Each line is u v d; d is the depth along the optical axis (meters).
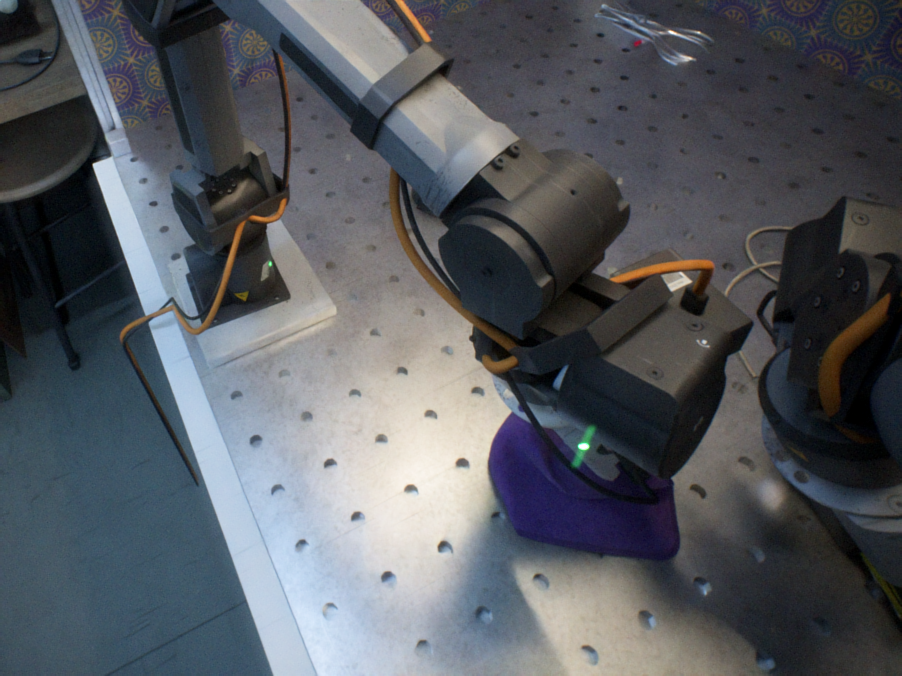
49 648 1.196
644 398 0.275
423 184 0.313
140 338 1.660
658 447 0.278
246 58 0.975
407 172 0.321
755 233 0.691
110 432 1.487
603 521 0.511
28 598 1.260
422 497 0.549
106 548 1.308
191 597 1.226
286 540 0.538
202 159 0.549
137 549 1.299
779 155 0.770
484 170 0.291
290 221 0.794
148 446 1.451
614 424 0.293
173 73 0.489
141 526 1.330
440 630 0.481
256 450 0.596
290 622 0.499
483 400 0.602
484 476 0.554
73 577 1.277
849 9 0.825
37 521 1.364
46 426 1.517
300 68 0.346
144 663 1.161
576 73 0.930
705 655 0.451
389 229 0.765
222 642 1.168
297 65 0.347
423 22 1.068
